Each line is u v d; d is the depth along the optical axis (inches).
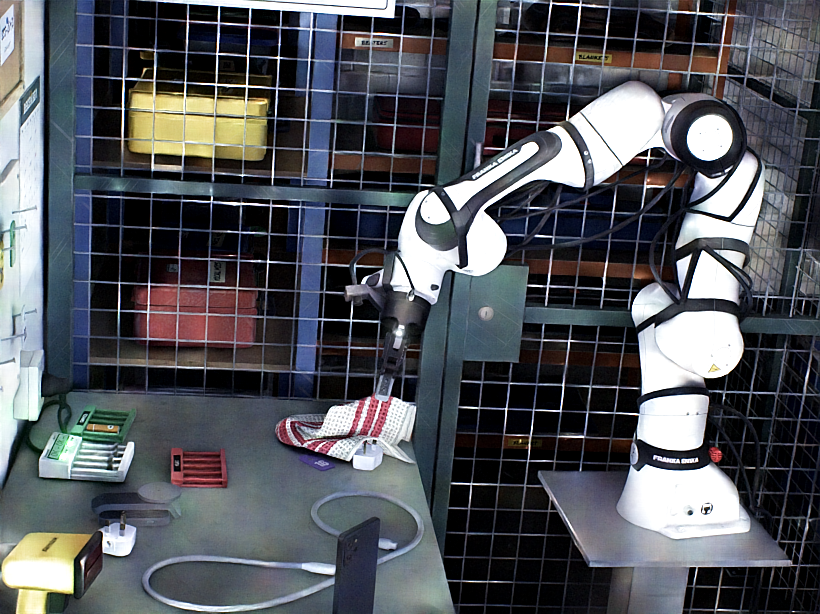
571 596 150.17
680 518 96.45
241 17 145.06
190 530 80.51
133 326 107.55
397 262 93.15
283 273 127.30
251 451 91.15
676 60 164.55
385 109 166.31
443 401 103.79
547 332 179.04
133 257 124.75
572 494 100.79
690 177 90.58
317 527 82.07
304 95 129.46
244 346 108.20
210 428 94.04
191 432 93.19
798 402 163.01
